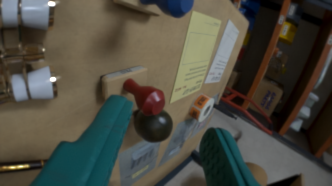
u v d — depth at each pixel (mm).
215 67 453
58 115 156
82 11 126
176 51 272
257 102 1323
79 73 156
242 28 501
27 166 132
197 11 260
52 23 90
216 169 54
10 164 117
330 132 906
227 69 572
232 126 1228
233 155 53
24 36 97
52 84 109
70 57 140
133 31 184
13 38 90
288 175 792
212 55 400
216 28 342
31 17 78
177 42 261
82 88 167
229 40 444
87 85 171
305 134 1400
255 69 1733
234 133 1138
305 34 1251
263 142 1103
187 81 355
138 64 219
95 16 139
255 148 1012
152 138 230
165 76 283
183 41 273
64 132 172
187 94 389
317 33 1157
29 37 101
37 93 104
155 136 227
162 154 474
